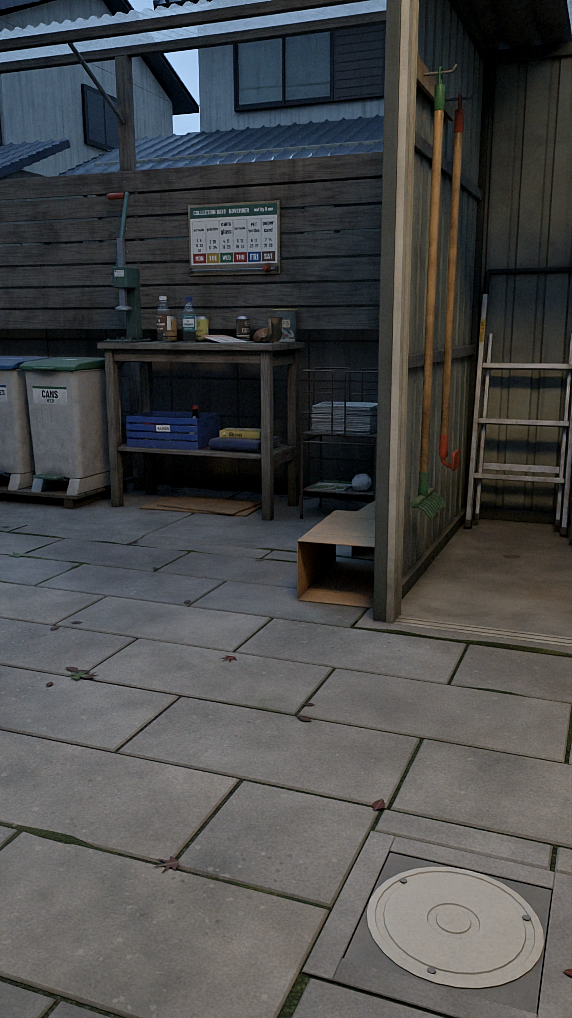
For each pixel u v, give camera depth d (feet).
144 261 14.217
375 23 12.273
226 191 13.447
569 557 10.796
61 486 14.355
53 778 5.620
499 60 11.596
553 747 6.001
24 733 6.261
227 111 45.527
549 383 12.233
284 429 14.646
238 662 7.501
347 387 14.083
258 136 43.210
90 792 5.449
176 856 4.821
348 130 40.925
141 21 11.898
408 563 9.707
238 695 6.840
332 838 4.959
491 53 11.617
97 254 14.509
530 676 7.200
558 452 12.405
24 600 9.201
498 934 4.189
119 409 14.474
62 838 4.954
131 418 13.515
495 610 8.825
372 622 8.480
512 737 6.144
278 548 11.265
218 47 45.035
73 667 7.391
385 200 7.657
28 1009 3.752
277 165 13.066
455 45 9.833
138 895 4.475
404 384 8.052
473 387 12.558
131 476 15.972
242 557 10.843
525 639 8.008
